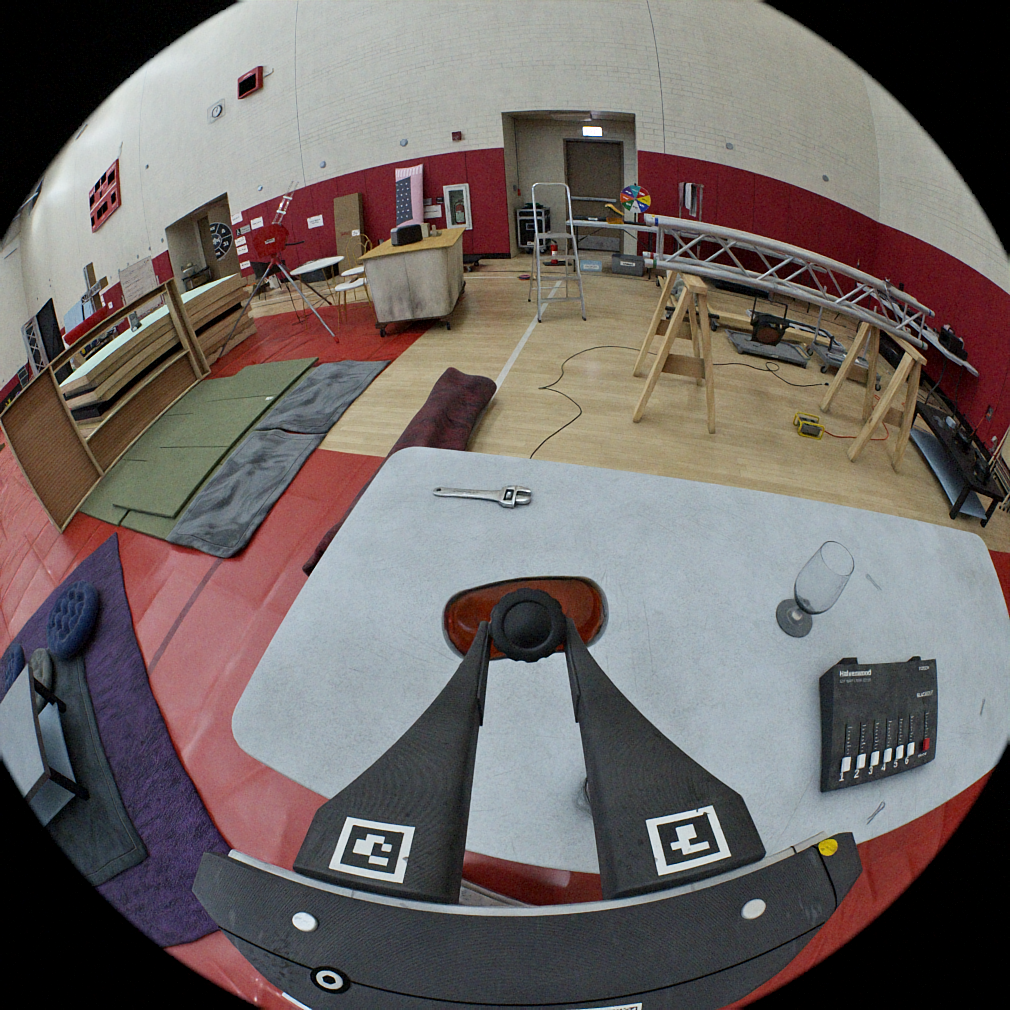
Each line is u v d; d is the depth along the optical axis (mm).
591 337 3290
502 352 3124
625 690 543
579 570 707
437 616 657
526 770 470
